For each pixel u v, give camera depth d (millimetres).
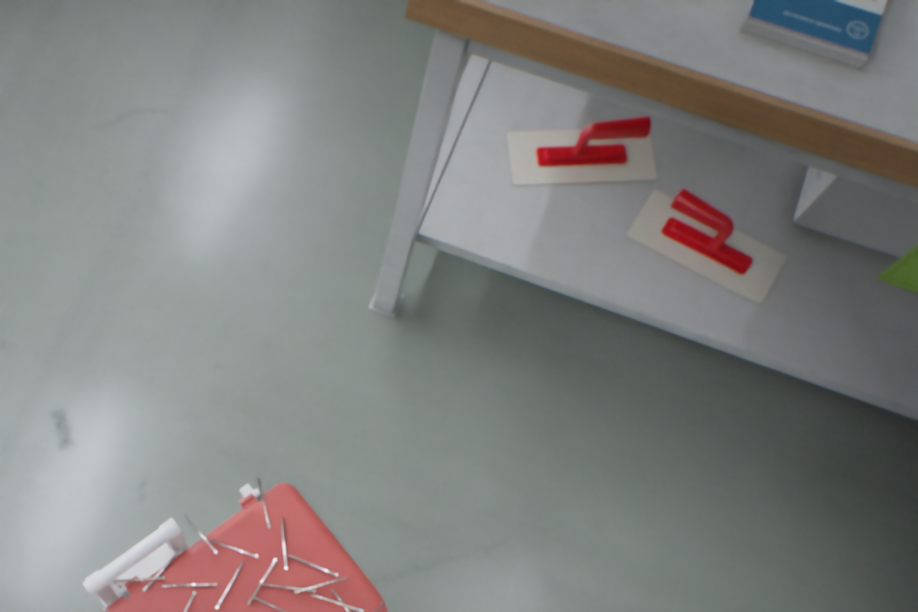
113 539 1636
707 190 1563
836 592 1604
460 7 1010
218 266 1770
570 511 1644
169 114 1856
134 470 1668
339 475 1663
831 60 979
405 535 1635
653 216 1548
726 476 1658
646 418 1687
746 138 1067
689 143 1586
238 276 1764
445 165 1591
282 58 1887
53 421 1693
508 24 1005
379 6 1917
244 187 1813
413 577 1616
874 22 968
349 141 1837
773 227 1544
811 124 972
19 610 1606
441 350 1723
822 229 1533
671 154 1581
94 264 1773
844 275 1521
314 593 1007
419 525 1639
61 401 1703
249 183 1815
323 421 1689
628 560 1621
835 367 1481
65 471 1669
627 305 1510
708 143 1585
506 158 1581
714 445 1673
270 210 1799
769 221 1547
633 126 1500
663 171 1572
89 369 1718
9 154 1835
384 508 1647
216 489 1658
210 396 1703
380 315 1742
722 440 1675
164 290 1758
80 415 1695
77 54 1893
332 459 1671
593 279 1523
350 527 1639
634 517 1640
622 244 1538
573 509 1644
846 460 1664
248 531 1029
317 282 1760
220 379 1711
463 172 1575
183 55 1891
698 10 998
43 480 1665
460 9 1012
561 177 1568
